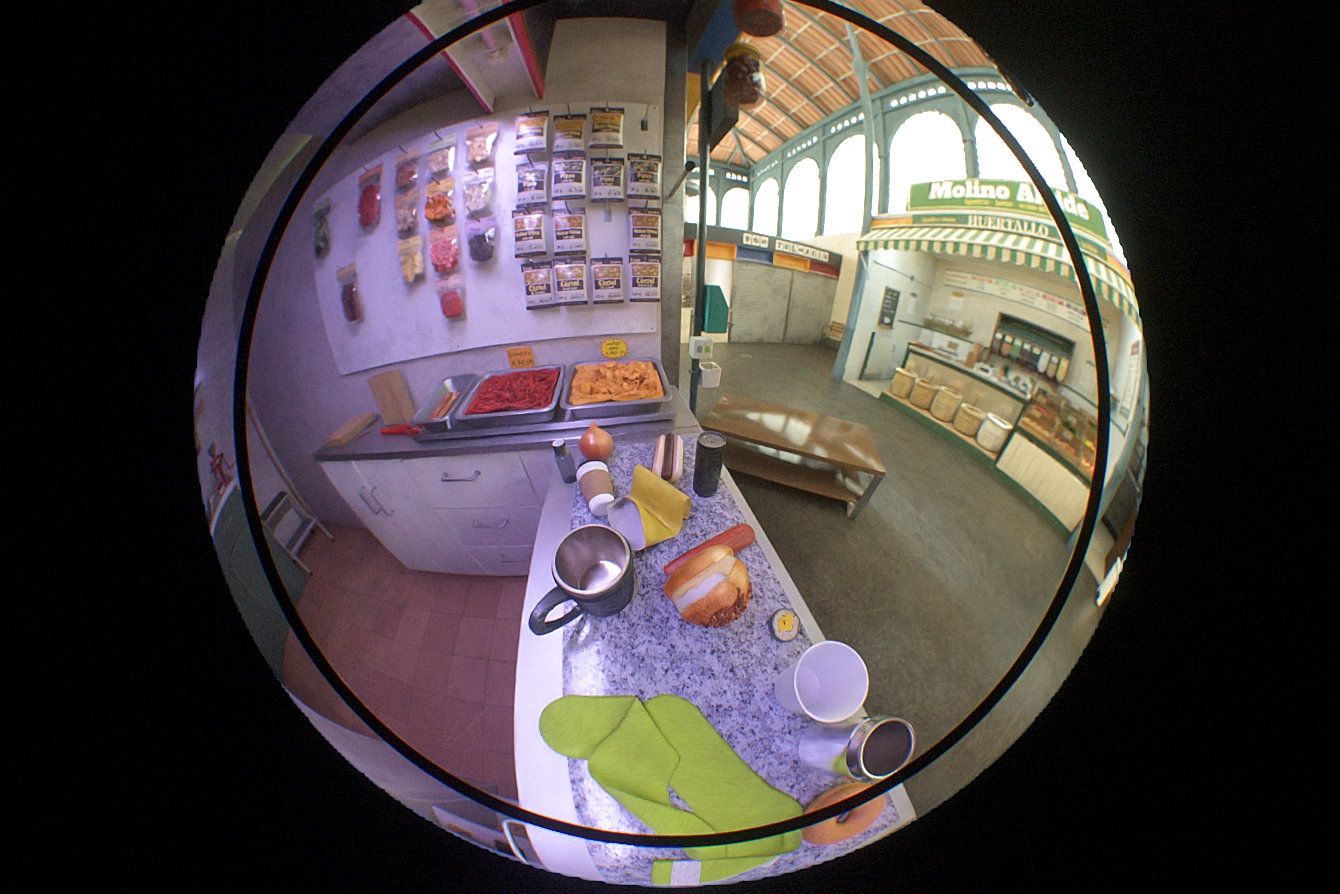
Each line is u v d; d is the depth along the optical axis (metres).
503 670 0.583
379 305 0.514
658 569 0.323
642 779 0.086
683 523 0.400
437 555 0.760
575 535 0.273
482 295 0.634
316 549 0.581
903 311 3.425
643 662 0.208
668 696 0.172
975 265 2.272
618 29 0.259
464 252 0.553
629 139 0.509
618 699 0.166
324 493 0.717
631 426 0.685
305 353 0.425
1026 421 1.125
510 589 0.920
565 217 0.570
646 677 0.192
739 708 0.157
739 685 0.181
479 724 0.348
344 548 0.727
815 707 0.134
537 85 0.314
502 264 0.609
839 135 3.973
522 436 0.619
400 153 0.291
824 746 0.079
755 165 7.955
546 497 0.436
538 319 0.722
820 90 3.090
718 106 0.557
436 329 0.632
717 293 0.973
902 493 1.461
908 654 0.544
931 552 0.976
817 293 5.928
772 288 5.615
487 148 0.387
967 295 2.615
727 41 0.339
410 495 0.593
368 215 0.328
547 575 0.298
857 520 1.310
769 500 1.528
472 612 0.766
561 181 0.488
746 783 0.077
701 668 0.202
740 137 6.754
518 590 0.924
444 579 0.864
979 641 0.393
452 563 0.802
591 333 0.789
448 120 0.310
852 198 4.670
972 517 1.094
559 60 0.303
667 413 0.695
